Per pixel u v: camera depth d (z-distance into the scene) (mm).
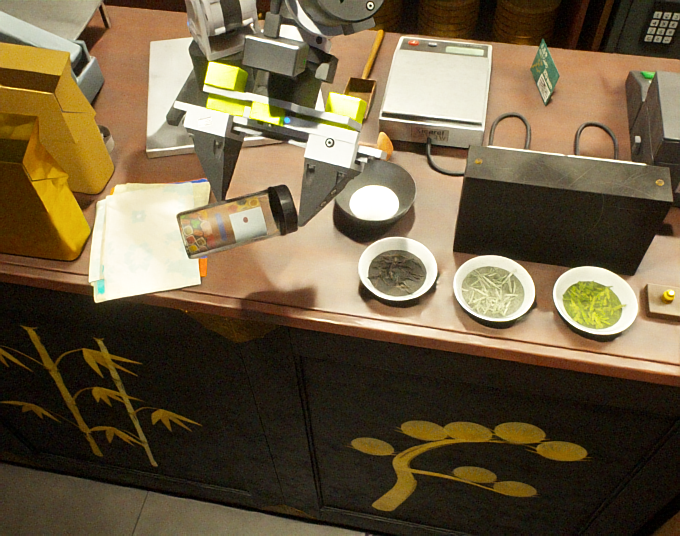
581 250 778
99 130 955
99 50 1080
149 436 1223
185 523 1481
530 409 862
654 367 727
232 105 615
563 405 837
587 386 777
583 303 764
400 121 907
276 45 514
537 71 1002
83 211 878
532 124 956
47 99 764
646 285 777
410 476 1130
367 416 974
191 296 795
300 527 1470
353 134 572
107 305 843
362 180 886
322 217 863
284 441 1095
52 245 803
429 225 851
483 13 2427
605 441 893
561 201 723
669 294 751
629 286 763
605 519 1098
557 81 1010
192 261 810
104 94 1016
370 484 1201
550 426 889
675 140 773
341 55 1058
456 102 913
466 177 721
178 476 1384
